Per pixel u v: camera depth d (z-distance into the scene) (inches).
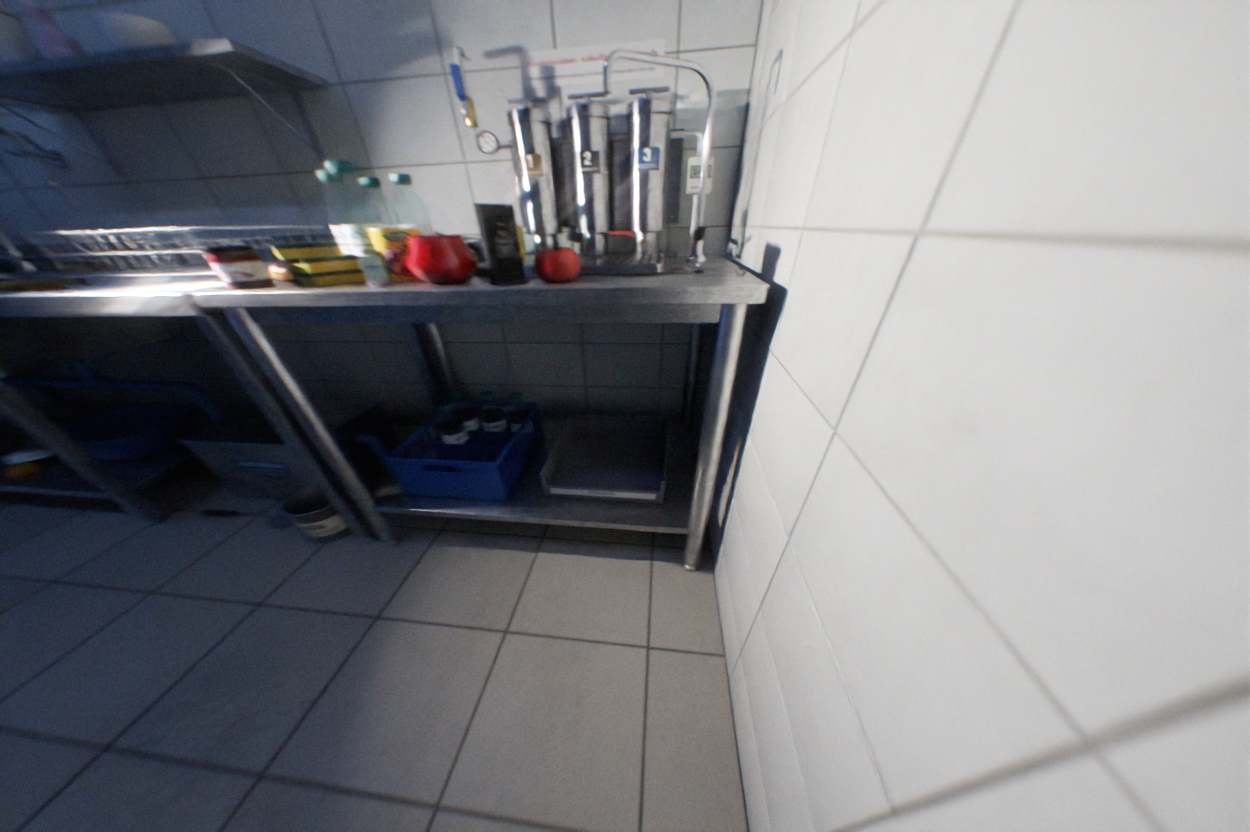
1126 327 5.31
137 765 25.53
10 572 40.98
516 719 27.24
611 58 22.22
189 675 30.70
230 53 28.23
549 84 33.53
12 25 31.80
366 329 51.75
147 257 48.42
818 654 14.20
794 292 18.83
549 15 31.00
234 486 49.65
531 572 38.82
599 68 32.48
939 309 8.90
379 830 22.39
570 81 33.23
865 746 10.94
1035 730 6.26
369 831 22.36
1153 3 5.19
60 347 40.18
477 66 33.50
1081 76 6.07
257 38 34.18
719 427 26.58
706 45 30.94
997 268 7.41
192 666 31.37
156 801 23.86
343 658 31.54
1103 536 5.46
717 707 27.52
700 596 35.72
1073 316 6.00
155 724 27.66
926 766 8.60
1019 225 7.02
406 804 23.38
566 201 38.83
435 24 32.17
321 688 29.51
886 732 10.06
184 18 33.94
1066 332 6.09
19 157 43.27
